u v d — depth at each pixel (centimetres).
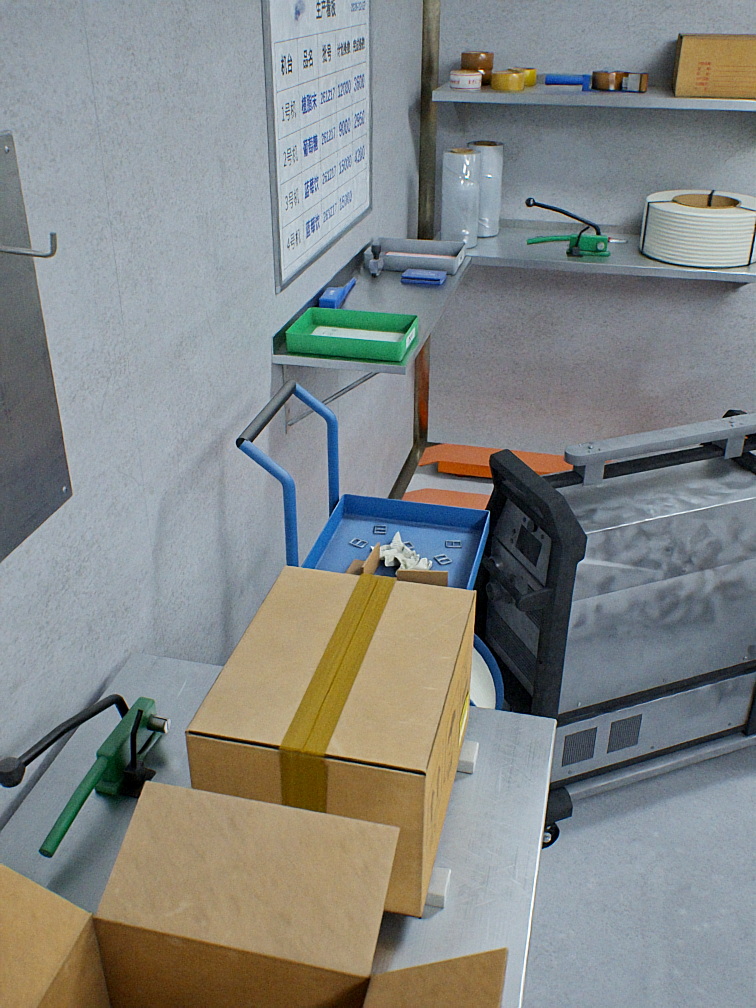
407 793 99.9
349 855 87.6
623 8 312.6
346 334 224.7
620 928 203.8
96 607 149.3
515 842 121.3
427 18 325.6
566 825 228.1
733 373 359.0
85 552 144.0
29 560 129.5
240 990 86.3
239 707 106.6
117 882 88.0
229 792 106.1
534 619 204.4
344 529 195.6
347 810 103.2
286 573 130.1
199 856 88.8
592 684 206.4
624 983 192.8
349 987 82.5
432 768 102.6
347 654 114.9
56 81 122.8
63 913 85.0
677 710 221.2
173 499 172.6
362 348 211.2
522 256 318.0
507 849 120.4
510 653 217.8
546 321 366.3
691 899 210.1
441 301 248.9
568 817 219.1
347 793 102.0
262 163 195.9
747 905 208.8
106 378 144.1
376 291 256.3
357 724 104.3
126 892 87.4
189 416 175.2
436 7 324.9
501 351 375.9
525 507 198.7
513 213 350.6
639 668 209.6
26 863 118.3
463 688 124.9
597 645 201.4
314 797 103.4
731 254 303.3
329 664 113.3
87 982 87.0
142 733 133.1
